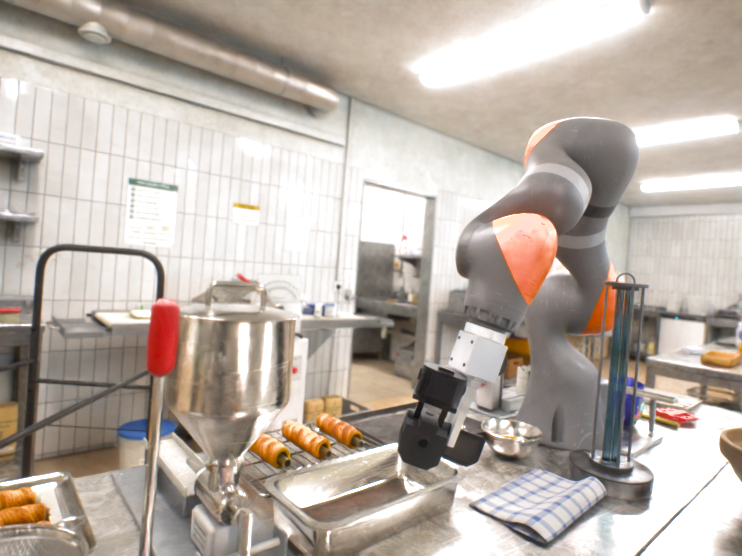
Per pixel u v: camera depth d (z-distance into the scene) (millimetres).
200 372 542
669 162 5217
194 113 3087
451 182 4909
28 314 2249
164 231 2993
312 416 3227
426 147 4624
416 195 4683
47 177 2562
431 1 2463
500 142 4957
